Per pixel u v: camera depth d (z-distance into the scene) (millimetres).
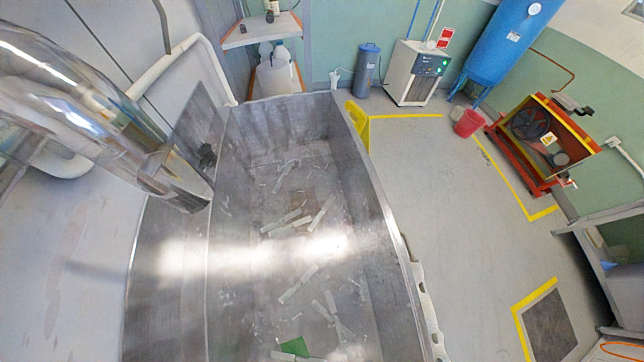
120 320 141
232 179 495
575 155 686
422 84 1461
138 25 192
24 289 61
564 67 723
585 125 695
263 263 528
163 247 248
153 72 215
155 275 216
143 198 226
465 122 1355
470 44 1361
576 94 702
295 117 633
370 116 1654
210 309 262
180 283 268
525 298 728
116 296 147
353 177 485
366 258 465
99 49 135
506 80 1316
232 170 504
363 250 485
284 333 424
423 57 1164
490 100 1604
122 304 151
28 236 72
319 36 1357
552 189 1072
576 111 657
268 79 733
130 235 191
